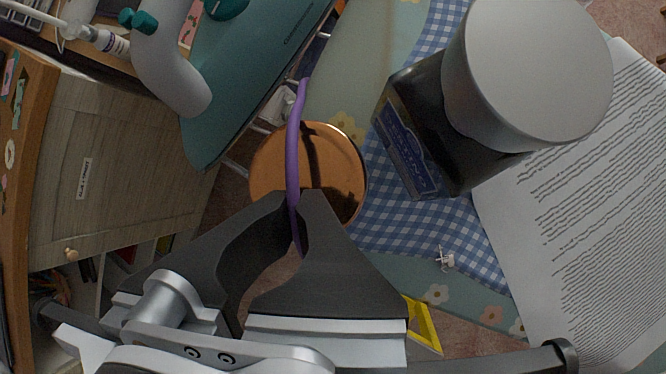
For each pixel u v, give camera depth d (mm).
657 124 186
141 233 758
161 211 834
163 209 841
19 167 312
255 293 1193
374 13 225
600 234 201
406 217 227
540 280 211
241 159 1178
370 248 232
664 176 186
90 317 65
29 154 325
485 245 219
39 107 316
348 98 231
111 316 61
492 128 54
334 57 231
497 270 218
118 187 615
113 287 891
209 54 184
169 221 887
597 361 203
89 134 473
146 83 149
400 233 229
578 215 205
